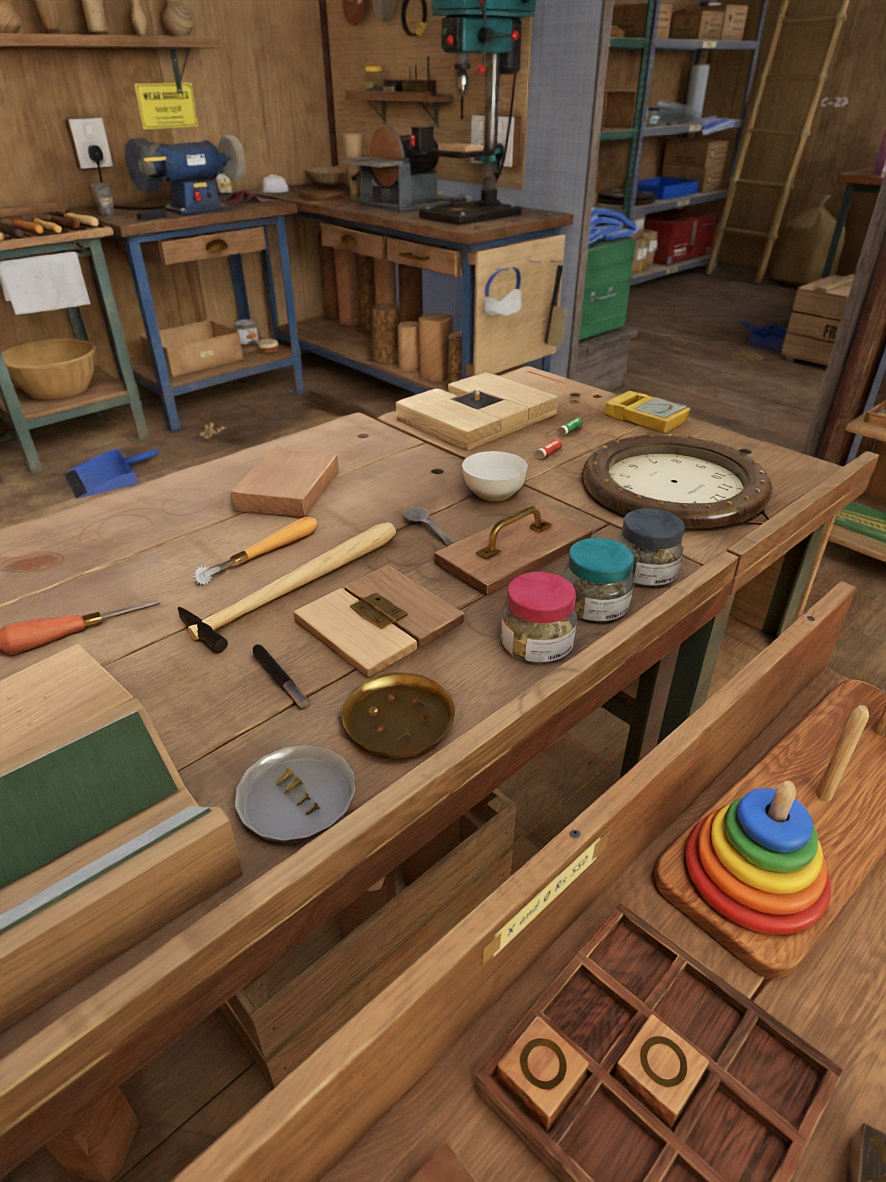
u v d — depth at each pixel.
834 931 0.526
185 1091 0.954
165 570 0.820
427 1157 0.419
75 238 2.532
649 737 0.906
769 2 4.789
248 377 3.662
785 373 3.658
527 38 2.606
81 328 3.120
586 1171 0.403
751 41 4.686
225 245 2.901
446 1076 0.452
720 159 5.087
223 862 0.489
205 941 0.440
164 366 2.977
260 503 0.912
